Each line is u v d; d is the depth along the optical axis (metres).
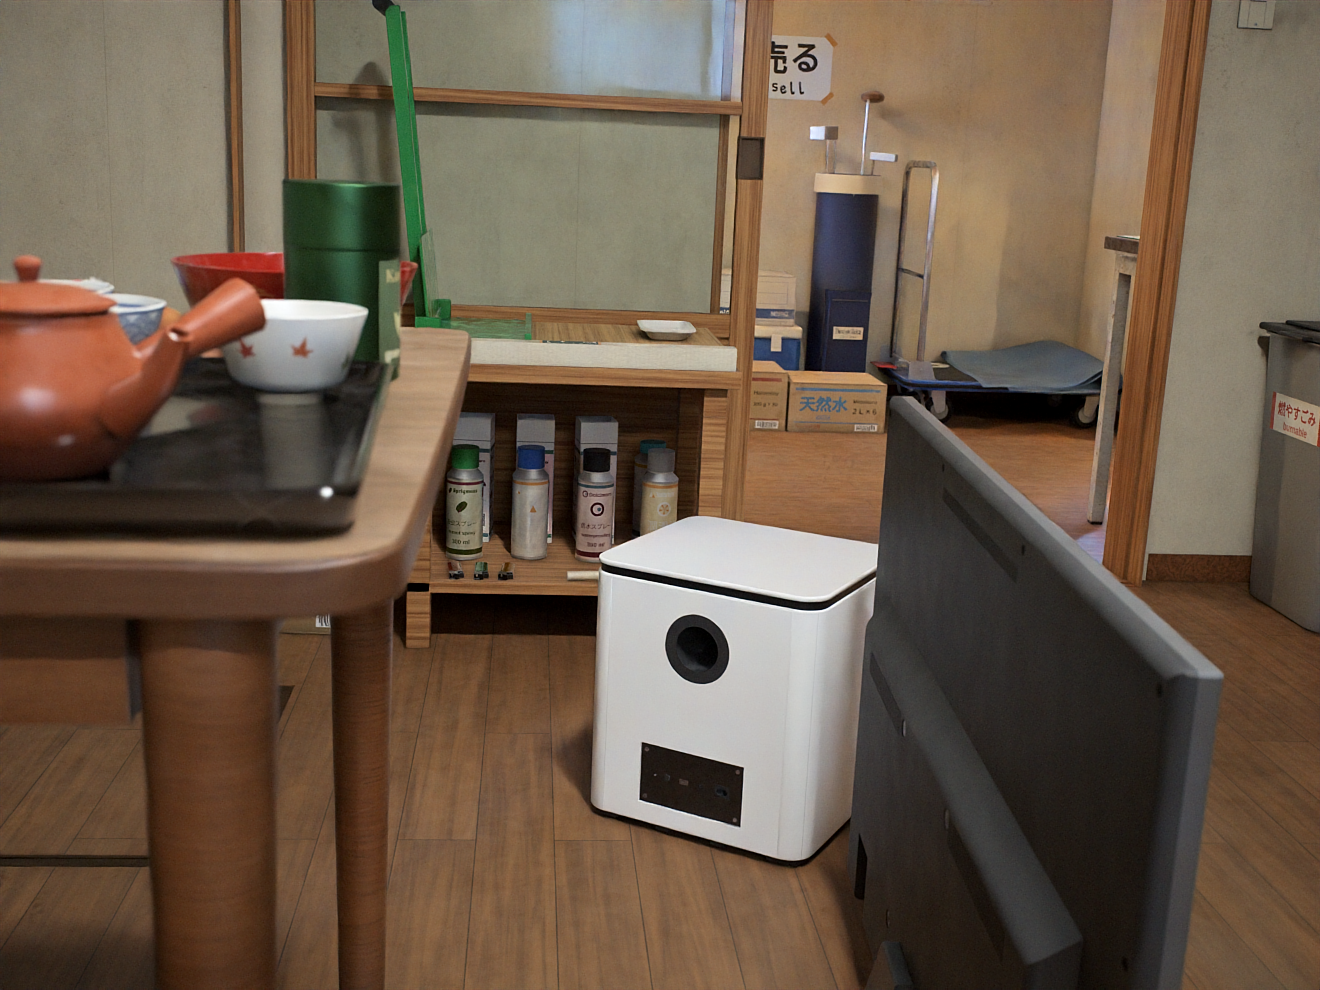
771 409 4.890
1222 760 2.315
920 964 1.323
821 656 1.845
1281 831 2.074
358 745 1.297
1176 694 0.829
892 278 5.521
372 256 0.987
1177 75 3.090
